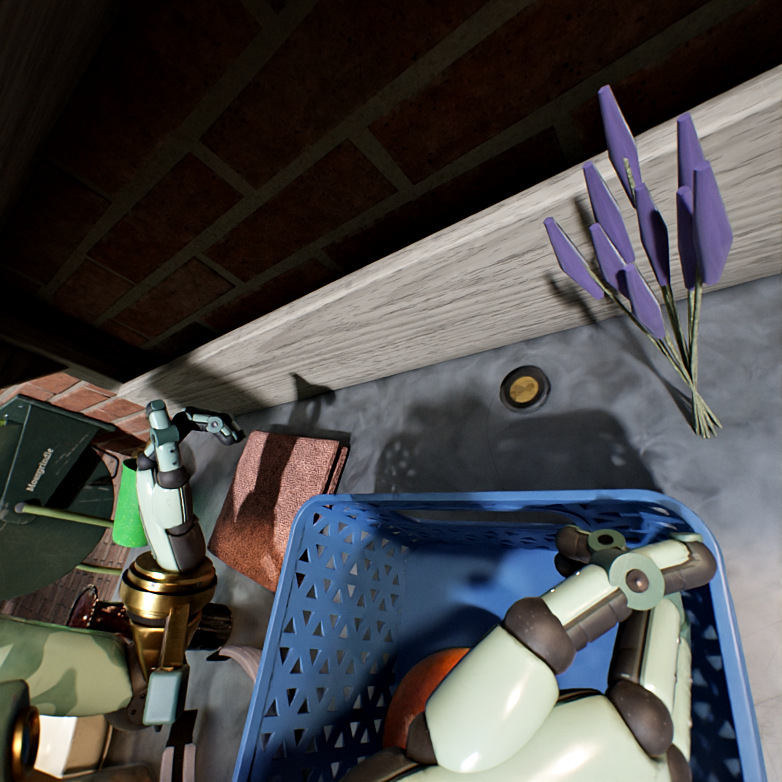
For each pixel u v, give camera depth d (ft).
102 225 1.317
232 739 1.162
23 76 0.516
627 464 0.833
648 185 0.677
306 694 0.767
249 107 0.920
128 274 1.511
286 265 1.374
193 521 1.054
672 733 0.318
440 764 0.320
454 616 0.902
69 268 1.542
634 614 0.389
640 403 0.866
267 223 1.216
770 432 0.716
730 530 0.695
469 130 0.899
